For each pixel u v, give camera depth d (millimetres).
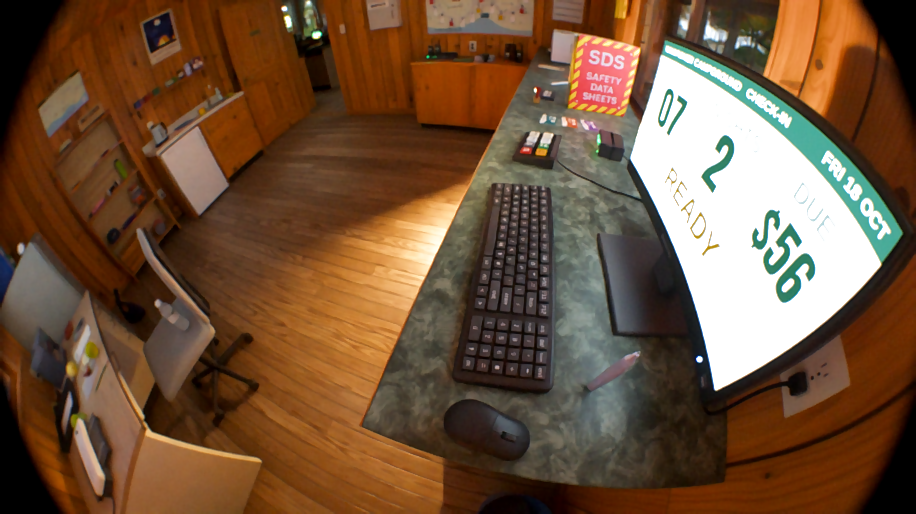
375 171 2355
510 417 304
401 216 1949
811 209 106
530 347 364
